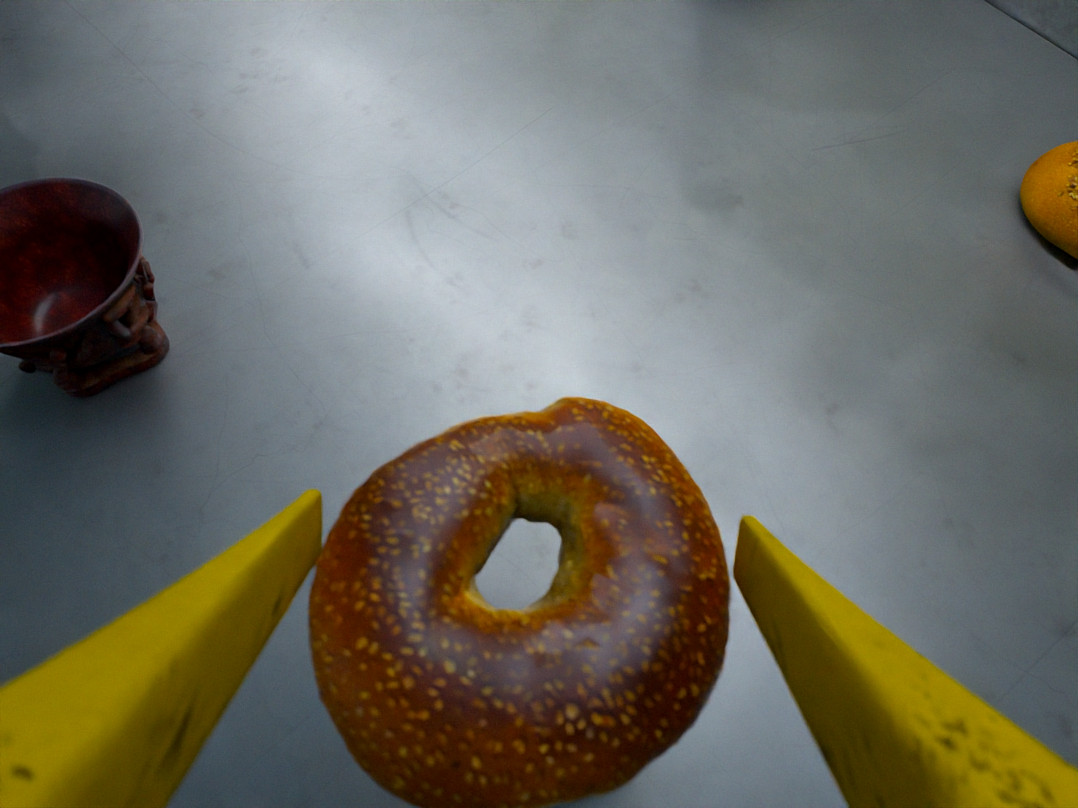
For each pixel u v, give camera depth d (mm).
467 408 313
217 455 300
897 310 341
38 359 277
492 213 366
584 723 151
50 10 437
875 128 400
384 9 443
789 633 145
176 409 310
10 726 89
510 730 149
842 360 328
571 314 337
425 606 160
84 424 306
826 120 403
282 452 301
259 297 339
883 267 354
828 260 355
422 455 183
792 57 428
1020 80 421
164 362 321
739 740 252
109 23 432
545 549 283
